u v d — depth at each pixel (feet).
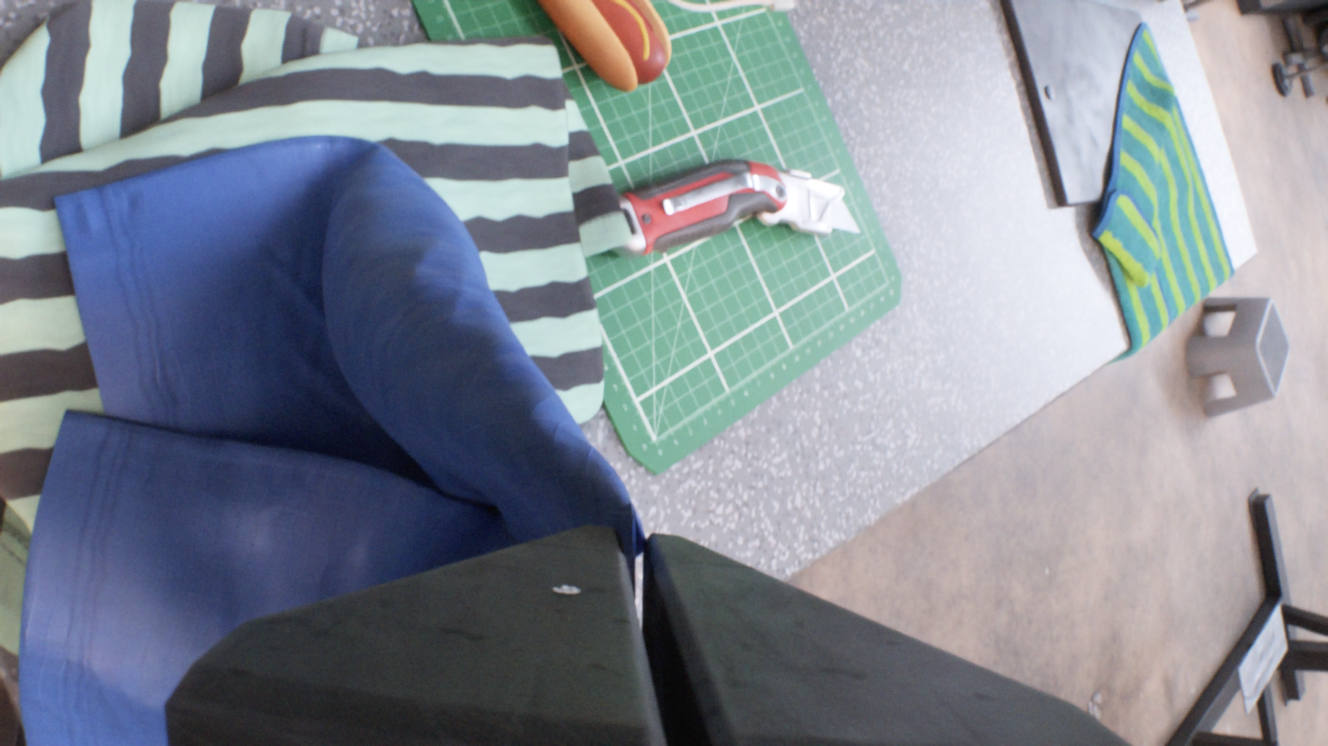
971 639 6.359
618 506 0.365
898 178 1.825
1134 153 2.364
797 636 0.228
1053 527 7.120
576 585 0.252
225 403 0.948
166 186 0.929
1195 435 8.904
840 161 1.718
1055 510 7.162
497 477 0.483
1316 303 12.013
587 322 1.302
